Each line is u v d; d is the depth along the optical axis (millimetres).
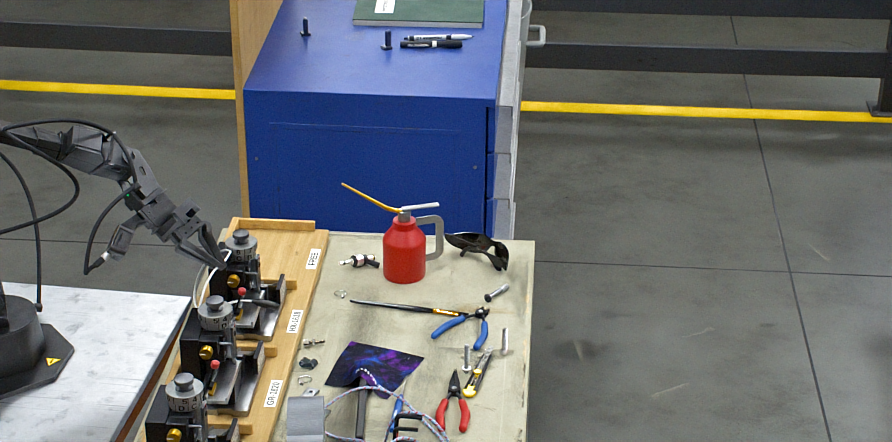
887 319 4240
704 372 4007
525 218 4718
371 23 3518
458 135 3220
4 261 4468
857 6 5238
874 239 4624
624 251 4548
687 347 4108
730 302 4307
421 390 2453
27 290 2725
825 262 4504
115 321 2640
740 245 4585
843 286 4388
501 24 3534
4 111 5344
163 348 2573
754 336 4158
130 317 2651
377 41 3440
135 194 2436
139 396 2472
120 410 2418
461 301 2686
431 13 3551
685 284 4388
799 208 4789
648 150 5134
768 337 4155
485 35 3476
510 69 3375
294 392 2446
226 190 4859
